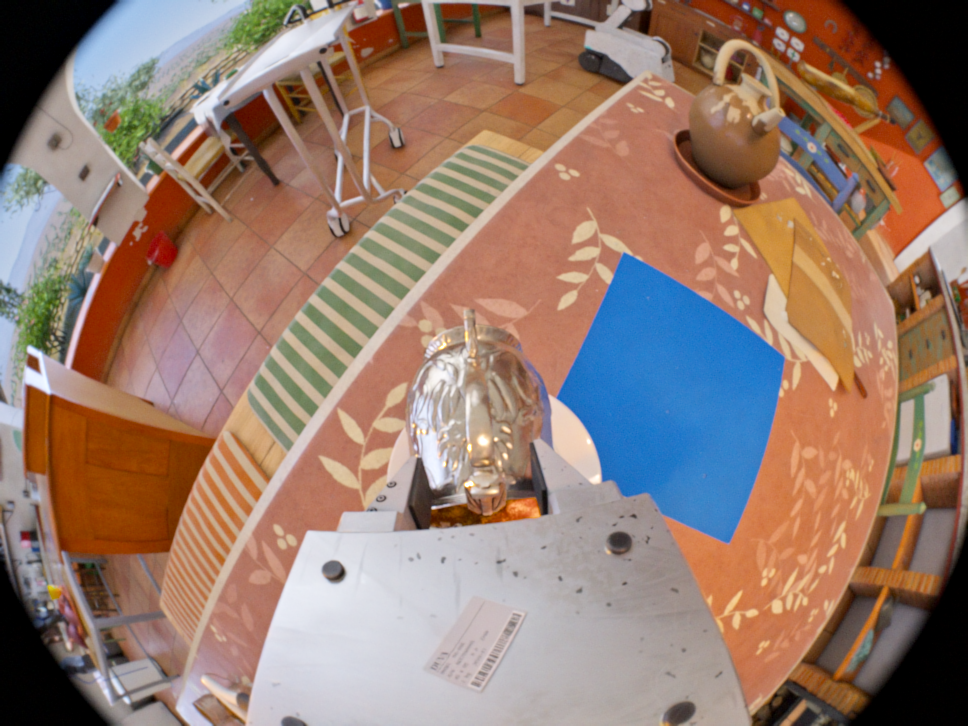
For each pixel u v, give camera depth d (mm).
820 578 223
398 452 306
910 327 643
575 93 1551
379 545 75
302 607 56
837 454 282
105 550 314
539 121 1470
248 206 1505
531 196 414
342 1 654
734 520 292
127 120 1309
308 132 1648
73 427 303
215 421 1174
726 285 368
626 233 396
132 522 500
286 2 1571
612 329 364
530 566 65
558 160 430
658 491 314
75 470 281
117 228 983
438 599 59
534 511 184
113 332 1312
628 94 484
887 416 260
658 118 466
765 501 291
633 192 414
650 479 318
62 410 258
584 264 388
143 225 1211
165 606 500
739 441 316
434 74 1717
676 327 359
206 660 252
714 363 343
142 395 1261
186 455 815
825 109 423
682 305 365
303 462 345
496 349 176
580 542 68
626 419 338
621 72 1460
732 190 404
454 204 733
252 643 280
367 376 365
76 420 320
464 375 163
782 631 212
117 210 903
